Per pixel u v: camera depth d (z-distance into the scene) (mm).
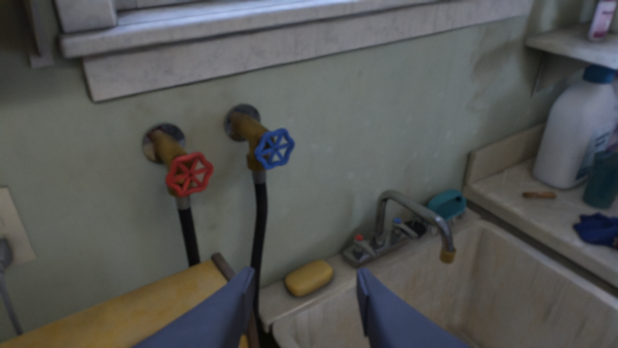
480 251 1063
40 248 602
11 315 530
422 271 996
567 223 979
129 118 591
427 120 935
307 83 725
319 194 854
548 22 1020
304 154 788
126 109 584
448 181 1081
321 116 772
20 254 586
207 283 568
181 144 641
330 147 816
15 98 510
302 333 847
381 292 159
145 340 122
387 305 147
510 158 1157
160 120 616
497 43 951
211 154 684
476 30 895
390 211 1004
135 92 569
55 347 488
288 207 824
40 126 537
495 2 872
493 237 1023
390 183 960
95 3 500
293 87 713
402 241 959
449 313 1147
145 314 526
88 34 500
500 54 974
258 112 689
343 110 793
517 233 1035
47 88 523
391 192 851
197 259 682
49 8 490
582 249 908
